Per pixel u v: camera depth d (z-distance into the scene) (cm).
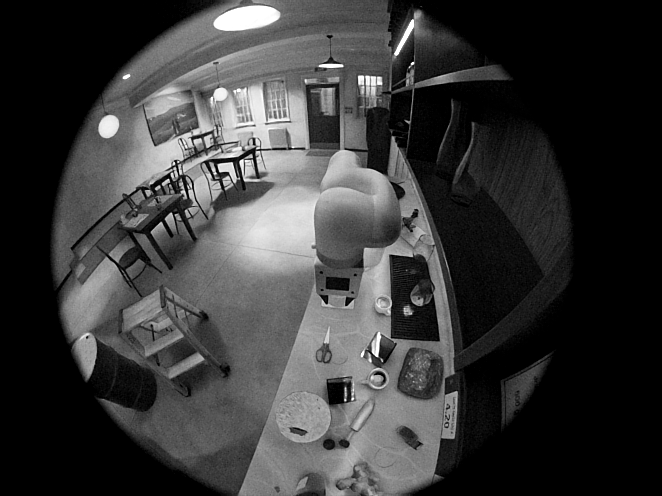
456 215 37.8
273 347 150.7
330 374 56.6
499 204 41.0
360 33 159.5
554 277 6.6
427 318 66.9
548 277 7.3
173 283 205.1
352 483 27.9
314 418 39.6
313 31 166.9
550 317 7.3
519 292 21.2
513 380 11.0
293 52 340.4
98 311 165.0
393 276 84.0
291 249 238.5
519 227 32.0
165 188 385.0
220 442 89.3
